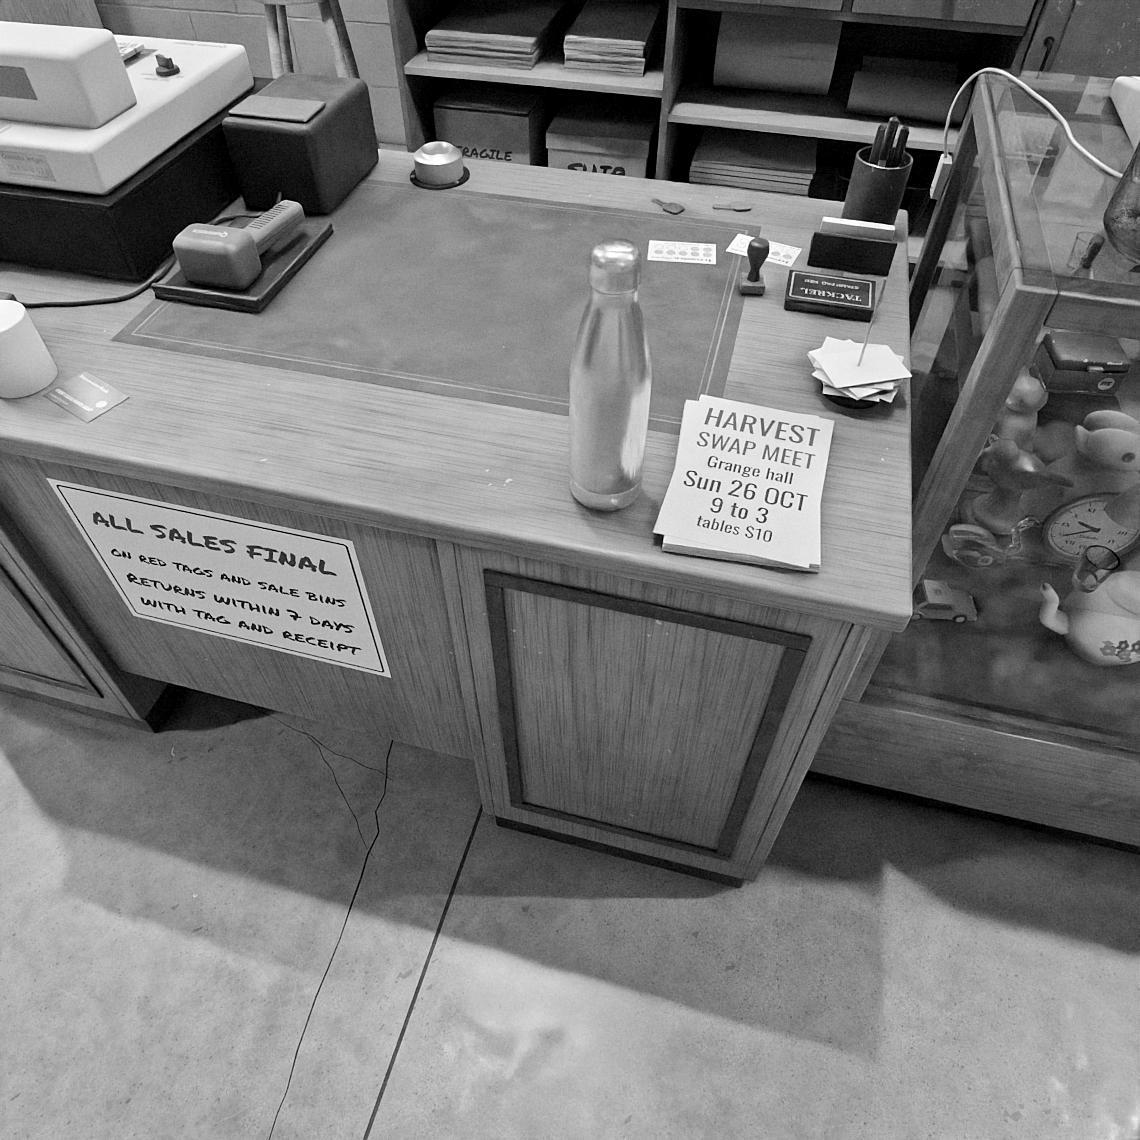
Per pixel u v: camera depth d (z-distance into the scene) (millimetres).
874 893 1304
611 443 722
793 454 828
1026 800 1256
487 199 1215
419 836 1370
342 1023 1187
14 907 1295
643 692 947
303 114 1103
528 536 775
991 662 1211
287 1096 1128
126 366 954
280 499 828
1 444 888
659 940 1260
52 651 1315
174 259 1103
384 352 966
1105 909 1283
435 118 2538
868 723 1217
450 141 2580
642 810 1168
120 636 1253
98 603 1192
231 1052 1163
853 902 1295
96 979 1226
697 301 1033
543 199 1214
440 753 1470
